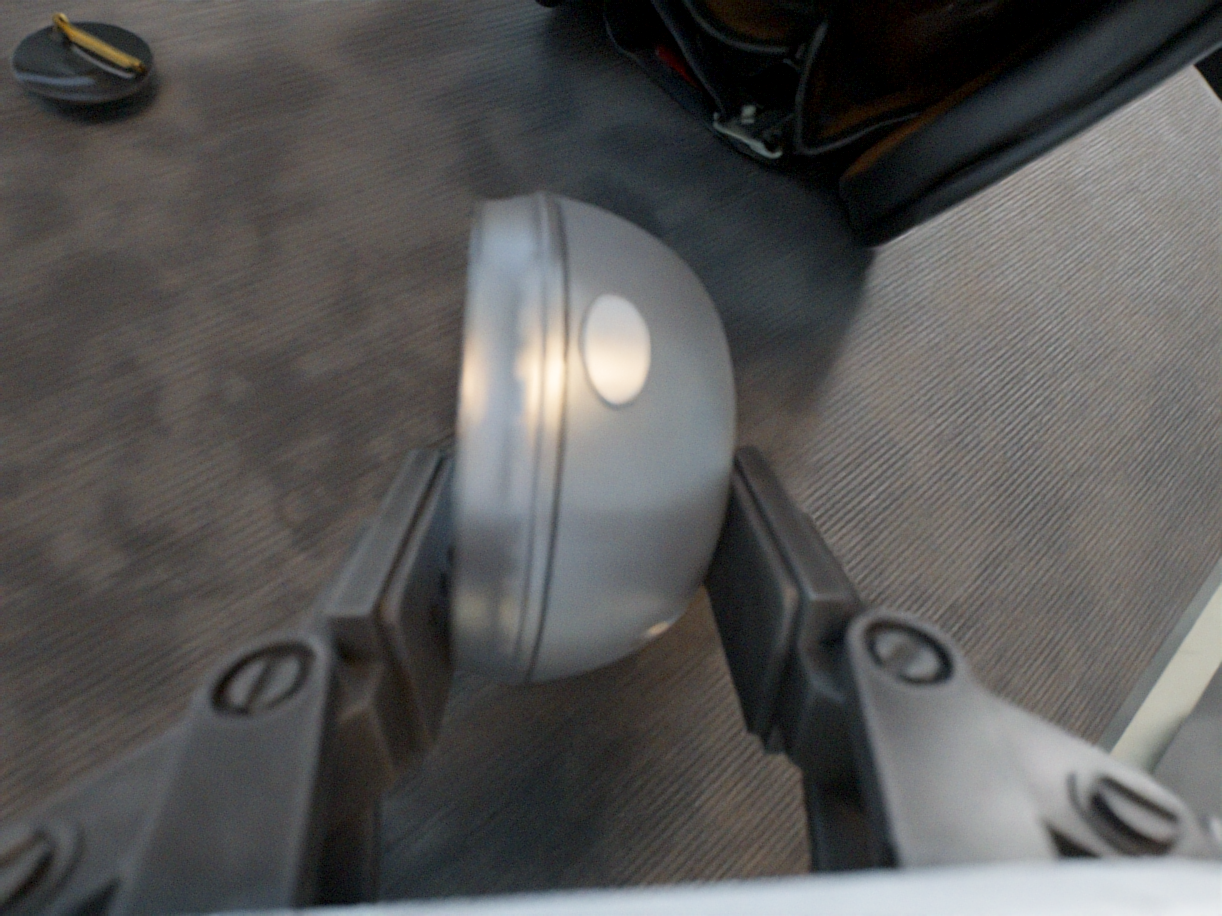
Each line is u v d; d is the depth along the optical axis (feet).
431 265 0.633
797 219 0.803
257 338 0.563
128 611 0.480
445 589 0.264
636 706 0.577
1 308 0.508
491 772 0.526
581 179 0.718
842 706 0.192
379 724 0.196
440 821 0.506
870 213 0.670
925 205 0.598
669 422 0.232
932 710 0.168
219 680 0.175
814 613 0.204
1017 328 0.876
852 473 0.722
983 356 0.840
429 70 0.695
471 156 0.681
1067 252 0.958
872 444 0.742
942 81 0.739
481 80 0.712
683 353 0.242
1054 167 1.008
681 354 0.241
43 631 0.461
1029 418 0.835
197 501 0.514
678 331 0.244
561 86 0.745
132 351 0.529
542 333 0.215
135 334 0.533
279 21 0.655
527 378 0.213
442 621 0.263
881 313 0.804
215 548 0.509
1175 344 0.980
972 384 0.819
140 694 0.468
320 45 0.662
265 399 0.551
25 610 0.461
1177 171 1.123
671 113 0.787
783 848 0.583
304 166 0.620
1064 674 0.738
